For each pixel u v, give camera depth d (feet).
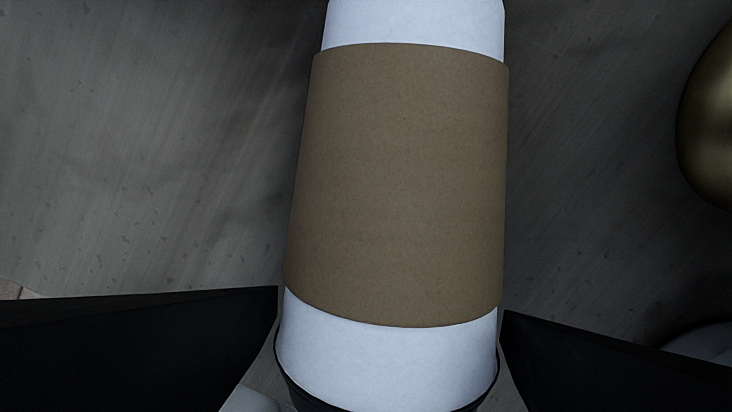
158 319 0.183
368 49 0.225
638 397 0.176
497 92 0.246
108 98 0.382
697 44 0.373
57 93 0.380
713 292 0.463
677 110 0.393
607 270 0.451
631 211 0.428
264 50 0.370
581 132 0.399
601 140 0.402
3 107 0.384
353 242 0.236
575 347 0.223
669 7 0.363
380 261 0.232
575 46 0.373
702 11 0.364
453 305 0.242
